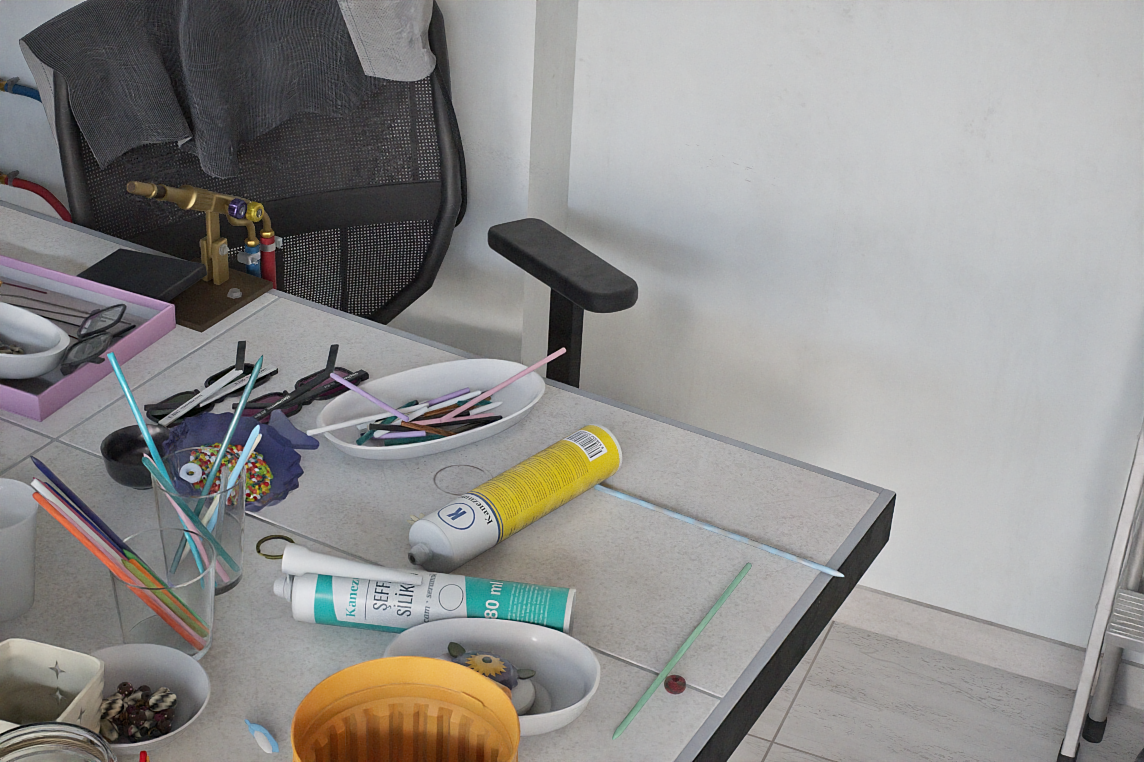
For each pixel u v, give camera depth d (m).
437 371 1.727
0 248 1.950
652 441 1.683
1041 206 2.297
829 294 2.471
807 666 2.605
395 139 2.465
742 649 1.428
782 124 2.386
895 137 2.333
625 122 2.476
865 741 2.474
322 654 1.398
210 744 1.306
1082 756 2.470
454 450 1.653
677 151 2.464
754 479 1.637
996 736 2.496
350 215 2.240
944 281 2.396
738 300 2.531
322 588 1.401
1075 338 2.359
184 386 1.726
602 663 1.405
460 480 1.612
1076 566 2.509
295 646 1.404
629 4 2.395
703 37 2.375
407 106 2.434
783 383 2.562
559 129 2.470
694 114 2.430
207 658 1.387
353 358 1.786
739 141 2.421
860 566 1.590
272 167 2.175
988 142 2.287
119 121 2.020
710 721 1.354
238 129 2.115
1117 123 2.212
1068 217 2.290
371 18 2.139
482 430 1.636
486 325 2.545
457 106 2.404
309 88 2.147
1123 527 2.274
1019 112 2.254
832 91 2.338
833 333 2.495
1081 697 2.374
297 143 2.186
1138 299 2.302
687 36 2.383
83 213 2.020
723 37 2.364
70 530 1.311
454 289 2.539
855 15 2.281
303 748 1.115
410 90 2.220
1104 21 2.164
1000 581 2.568
